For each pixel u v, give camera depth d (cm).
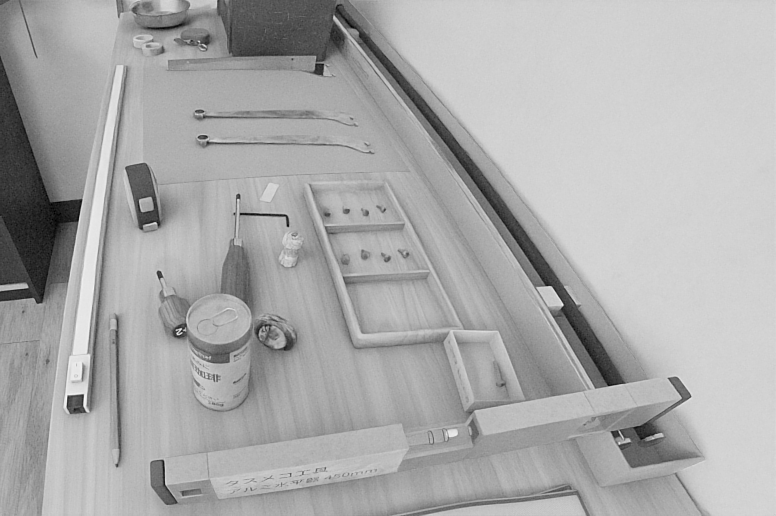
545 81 51.8
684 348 39.0
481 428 33.1
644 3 39.1
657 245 40.6
